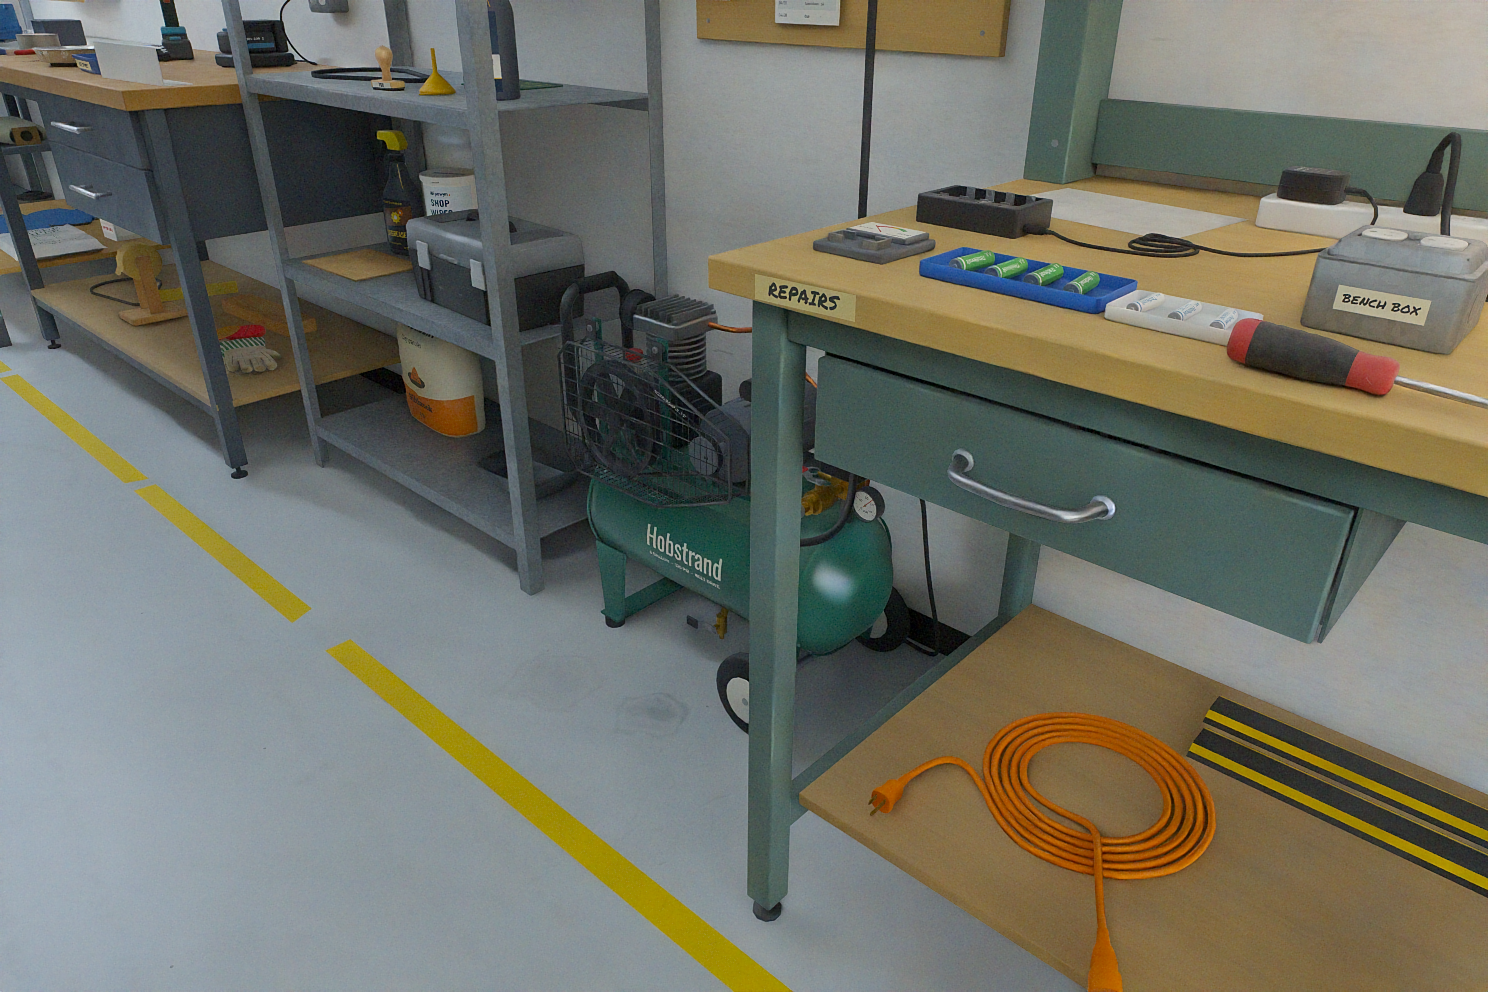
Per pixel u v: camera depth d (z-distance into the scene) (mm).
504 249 1735
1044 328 765
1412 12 1100
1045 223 1066
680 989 1246
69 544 2197
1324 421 634
